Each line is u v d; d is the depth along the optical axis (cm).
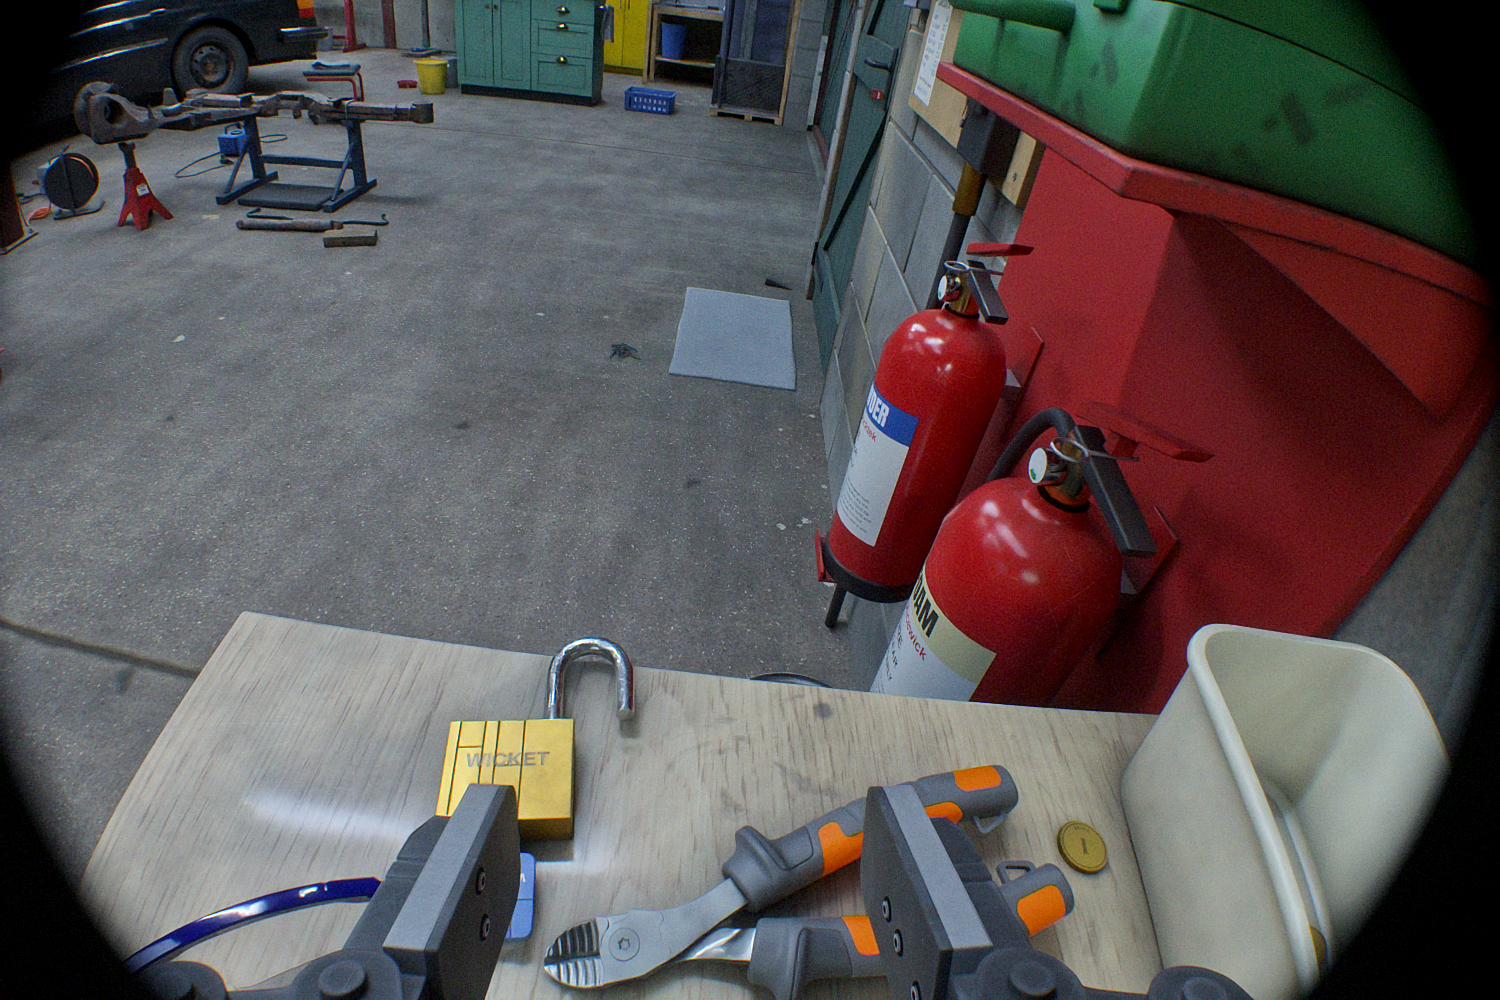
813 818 27.6
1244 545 42.5
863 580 91.4
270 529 154.2
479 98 567.1
